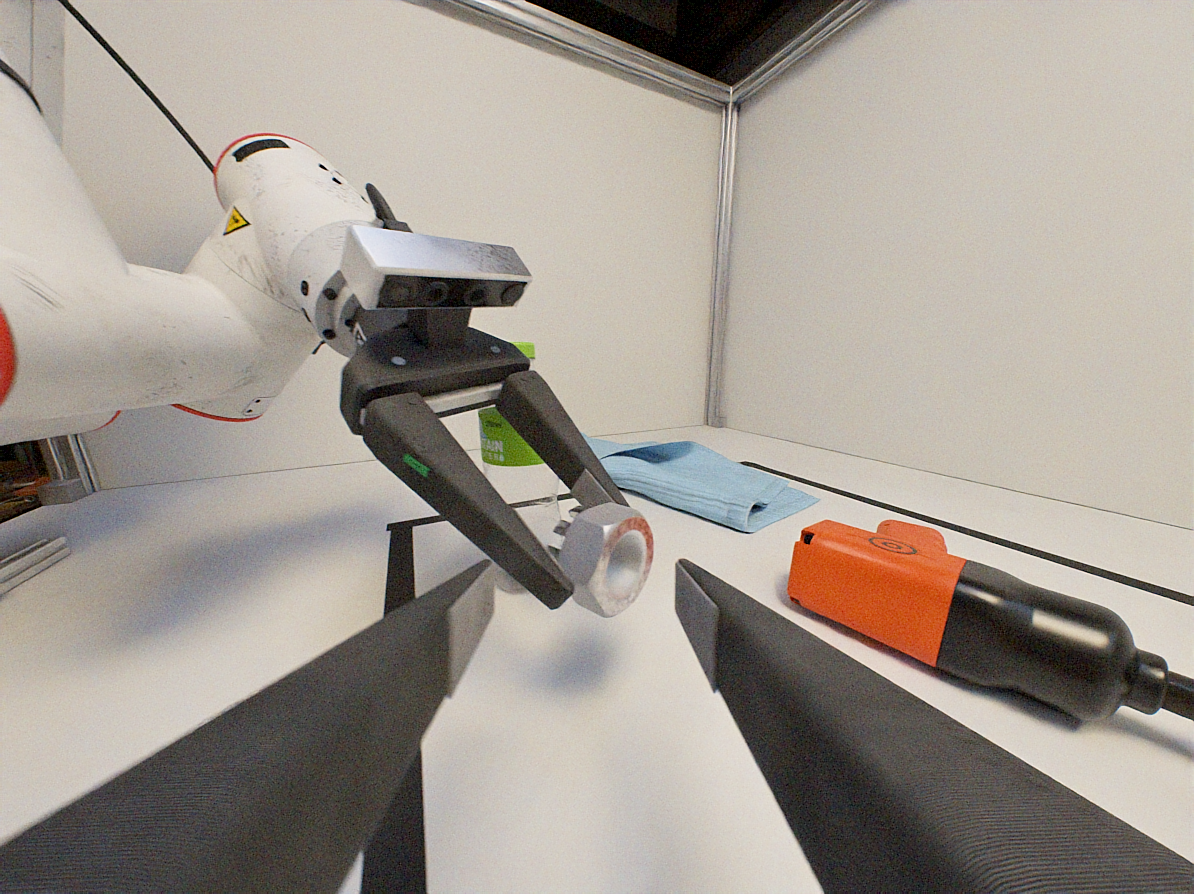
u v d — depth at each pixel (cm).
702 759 19.0
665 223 91.2
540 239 79.0
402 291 17.3
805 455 76.2
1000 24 52.3
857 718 5.7
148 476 59.8
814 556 27.9
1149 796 17.4
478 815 16.7
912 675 24.0
